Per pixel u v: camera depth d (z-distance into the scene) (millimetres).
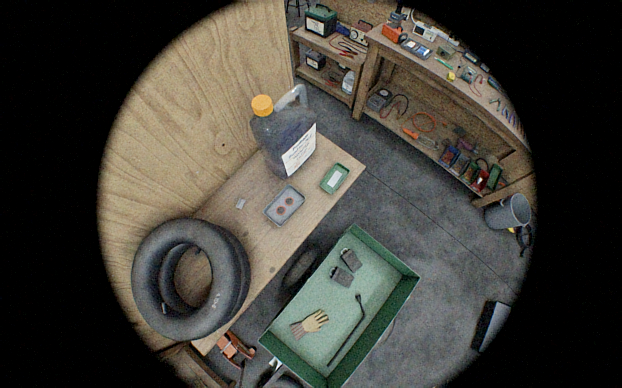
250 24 350
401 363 1428
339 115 2074
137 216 432
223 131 504
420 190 1841
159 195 456
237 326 1508
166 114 346
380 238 1714
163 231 461
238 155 620
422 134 1809
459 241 1706
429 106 1921
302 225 612
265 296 1578
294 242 597
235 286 444
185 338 398
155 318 403
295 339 1228
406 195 1826
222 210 624
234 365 1316
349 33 1701
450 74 1070
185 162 465
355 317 1282
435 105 1863
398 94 1935
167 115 350
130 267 500
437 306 1552
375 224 1749
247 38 371
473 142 1798
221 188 645
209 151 509
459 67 1120
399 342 1477
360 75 1681
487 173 1624
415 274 1169
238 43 364
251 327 1508
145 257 445
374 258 1395
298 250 1683
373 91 1951
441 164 1722
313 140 601
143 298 416
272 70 493
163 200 477
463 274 1623
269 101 383
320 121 2051
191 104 378
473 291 1579
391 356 1447
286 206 626
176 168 452
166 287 503
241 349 1364
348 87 1932
